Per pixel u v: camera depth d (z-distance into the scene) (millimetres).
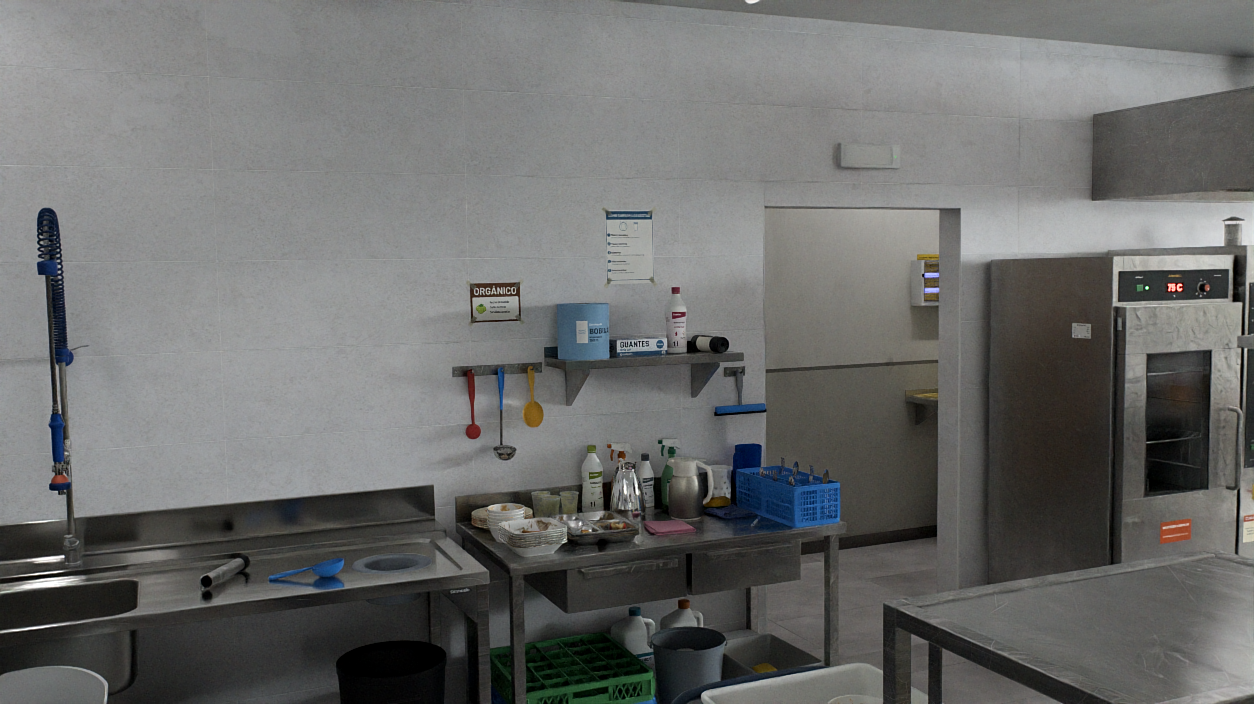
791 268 6895
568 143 4305
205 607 3179
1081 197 5369
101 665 3148
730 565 3919
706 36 4510
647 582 3792
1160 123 5002
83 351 3678
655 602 4593
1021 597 1331
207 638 3897
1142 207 5533
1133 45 5394
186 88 3749
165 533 3796
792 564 4022
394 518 4109
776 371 6902
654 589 3805
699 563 3868
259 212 3869
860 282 7107
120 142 3680
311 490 4005
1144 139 5086
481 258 4200
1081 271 4610
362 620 4111
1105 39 5241
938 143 5008
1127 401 4470
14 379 3603
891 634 1299
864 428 7197
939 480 5312
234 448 3889
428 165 4094
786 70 4669
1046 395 4824
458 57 4111
